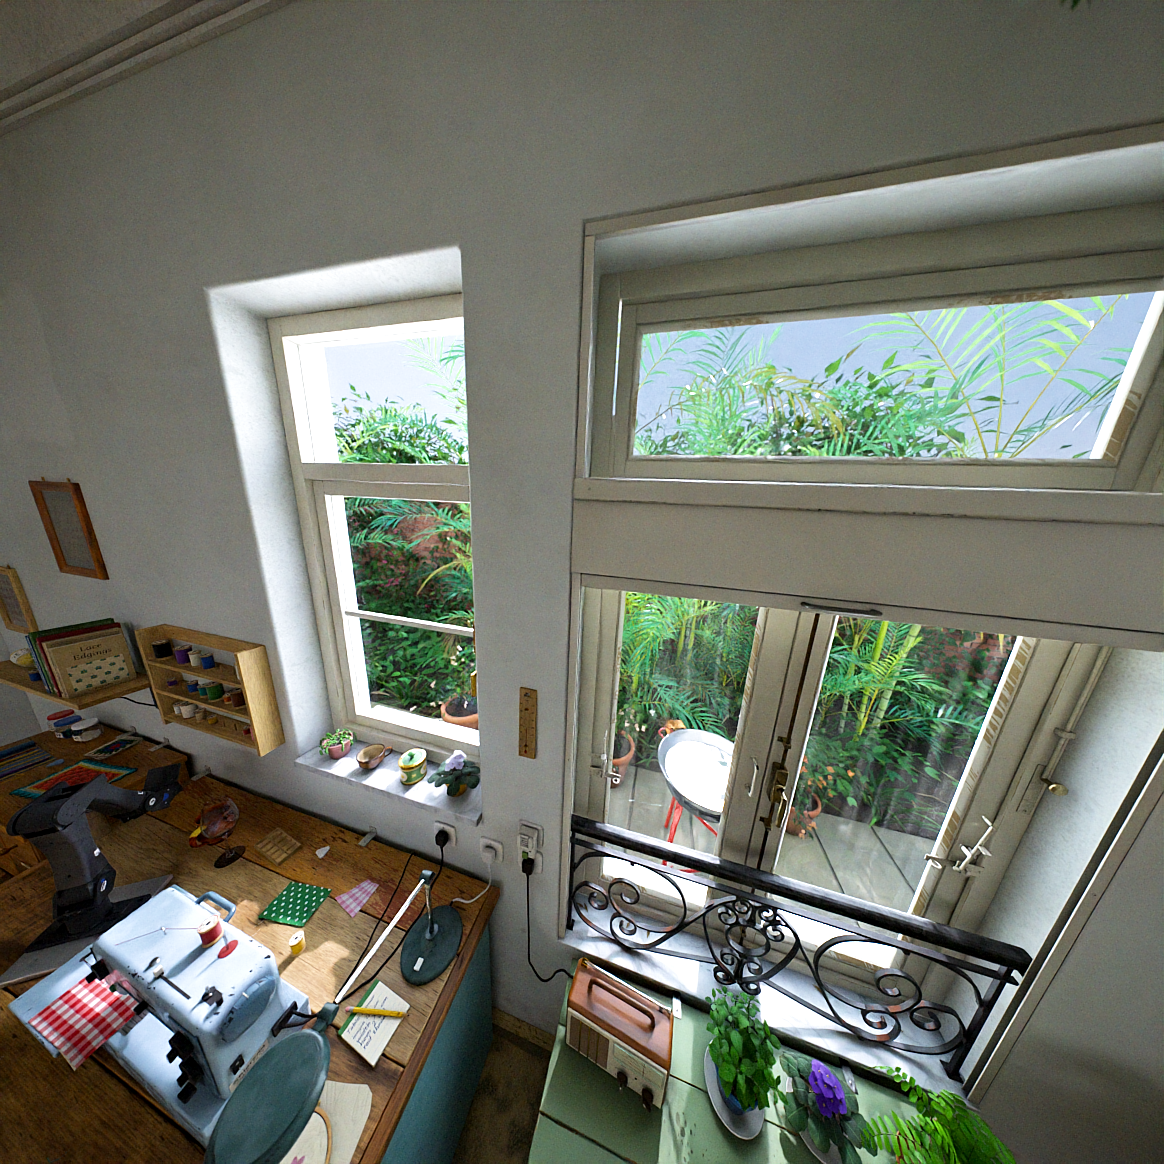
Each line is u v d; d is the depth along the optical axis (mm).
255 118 686
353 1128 601
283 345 947
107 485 1105
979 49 415
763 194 501
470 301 652
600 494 651
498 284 631
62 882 803
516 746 879
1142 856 559
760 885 794
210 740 1296
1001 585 522
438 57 574
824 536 573
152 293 866
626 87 515
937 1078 779
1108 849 582
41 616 1445
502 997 1154
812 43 452
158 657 1150
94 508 1155
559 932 995
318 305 863
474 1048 977
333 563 1112
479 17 546
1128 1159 683
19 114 836
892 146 454
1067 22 393
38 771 1223
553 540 718
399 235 660
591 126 538
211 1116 569
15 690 1648
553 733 836
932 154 446
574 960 968
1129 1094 653
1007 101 418
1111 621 497
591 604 868
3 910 880
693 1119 723
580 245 581
